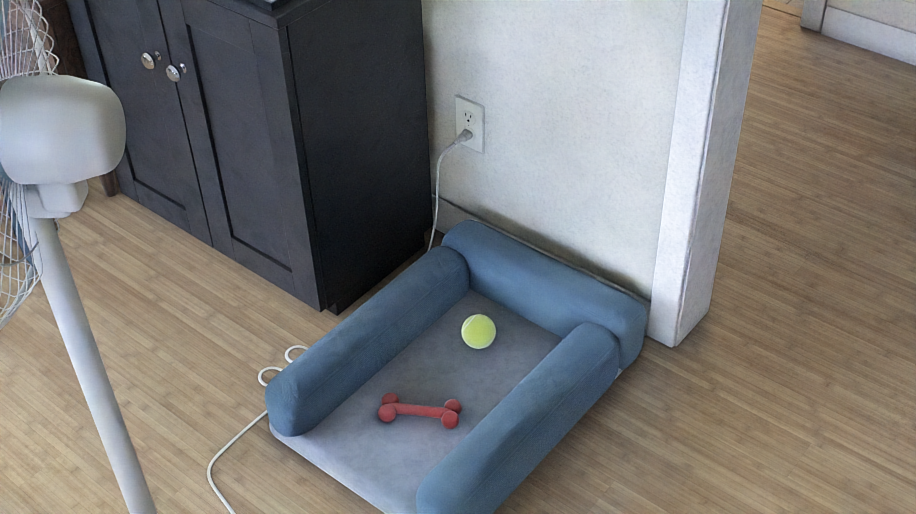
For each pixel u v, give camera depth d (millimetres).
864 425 1993
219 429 2025
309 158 1948
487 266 2154
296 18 1766
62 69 2255
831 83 2858
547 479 1921
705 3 1664
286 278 2192
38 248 1111
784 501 1872
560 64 1949
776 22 3104
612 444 1976
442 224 2421
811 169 2579
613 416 2025
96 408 1281
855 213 2452
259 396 2084
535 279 2101
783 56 2964
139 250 2417
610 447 1971
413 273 2130
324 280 2139
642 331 2055
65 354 2180
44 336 2220
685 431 1994
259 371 2133
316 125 1925
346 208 2099
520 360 2071
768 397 2050
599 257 2161
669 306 2084
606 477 1921
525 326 2139
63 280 1152
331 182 2028
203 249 2414
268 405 1936
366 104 2015
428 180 2289
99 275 2357
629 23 1799
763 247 2372
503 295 2161
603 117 1951
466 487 1750
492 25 2005
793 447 1959
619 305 2034
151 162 2323
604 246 2134
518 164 2167
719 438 1980
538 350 2089
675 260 2006
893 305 2227
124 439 1333
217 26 1861
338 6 1843
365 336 2011
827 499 1872
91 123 993
